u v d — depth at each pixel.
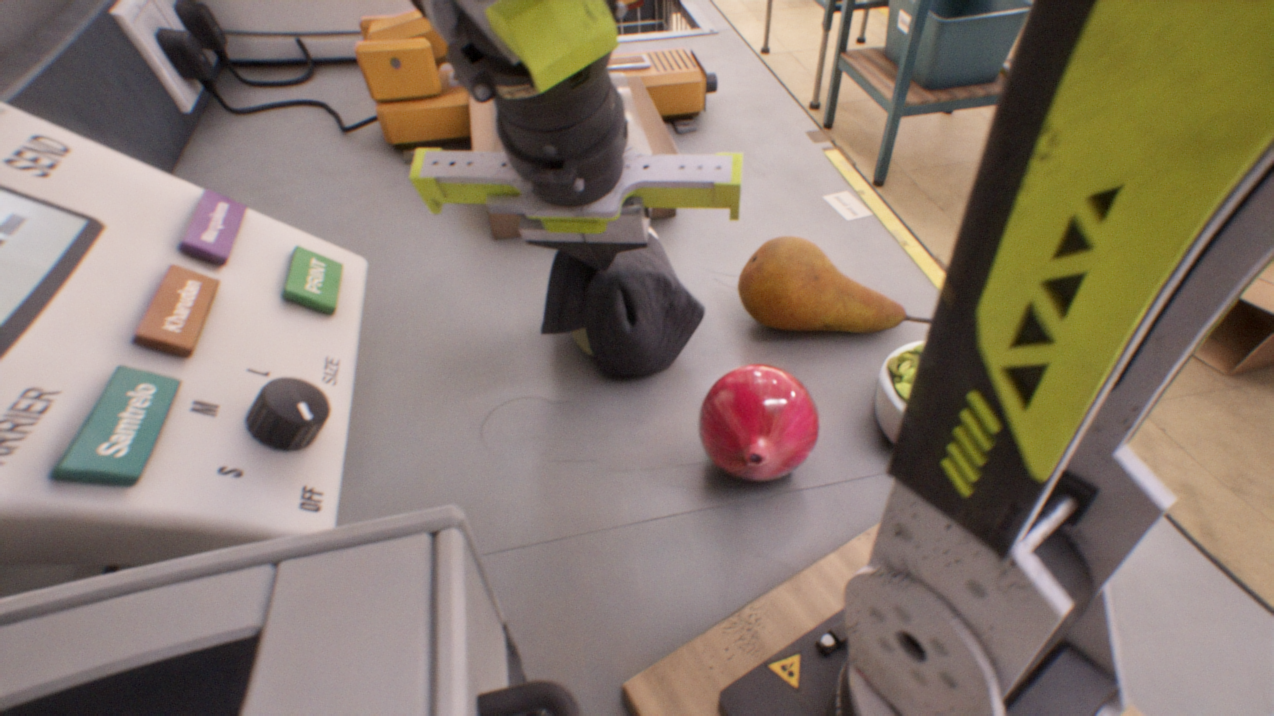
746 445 0.411
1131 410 0.190
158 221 0.367
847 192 0.725
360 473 0.470
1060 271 0.128
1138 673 0.375
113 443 0.271
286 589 0.218
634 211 0.382
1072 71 0.112
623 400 0.516
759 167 0.766
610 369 0.514
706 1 1.165
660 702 0.344
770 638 0.367
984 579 0.191
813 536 0.432
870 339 0.563
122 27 0.755
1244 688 0.374
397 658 0.202
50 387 0.281
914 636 0.223
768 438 0.410
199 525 0.278
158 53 0.781
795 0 3.826
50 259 0.319
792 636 0.368
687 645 0.364
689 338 0.528
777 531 0.435
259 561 0.227
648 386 0.526
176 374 0.313
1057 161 0.119
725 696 0.332
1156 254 0.114
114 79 0.712
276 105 0.871
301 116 0.859
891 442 0.486
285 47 0.939
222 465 0.297
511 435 0.492
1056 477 0.160
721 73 0.951
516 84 0.284
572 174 0.330
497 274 0.629
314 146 0.805
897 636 0.233
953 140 2.649
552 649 0.383
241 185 0.741
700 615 0.396
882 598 0.227
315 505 0.312
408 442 0.489
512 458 0.478
